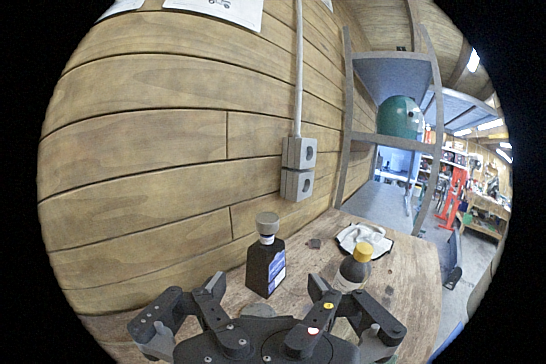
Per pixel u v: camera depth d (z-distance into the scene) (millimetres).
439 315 97
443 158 2593
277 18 247
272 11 228
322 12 353
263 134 324
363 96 830
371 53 412
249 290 273
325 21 380
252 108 287
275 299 255
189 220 246
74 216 82
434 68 239
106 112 108
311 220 604
